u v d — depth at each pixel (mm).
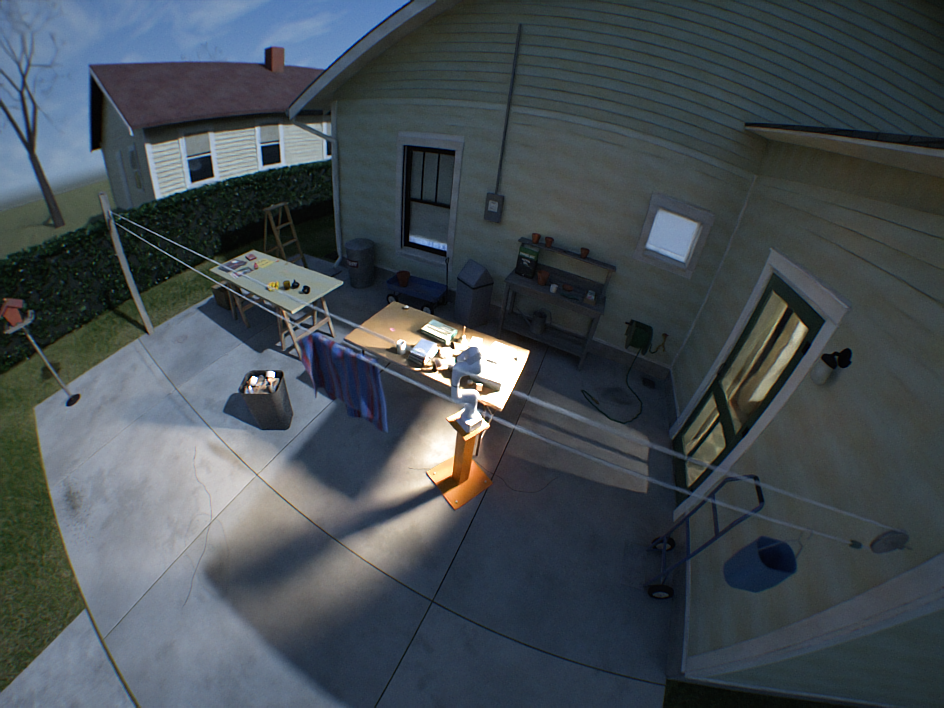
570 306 3511
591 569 1976
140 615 1053
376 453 2580
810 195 1449
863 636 492
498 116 3196
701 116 2336
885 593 445
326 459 2437
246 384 2362
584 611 1726
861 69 1274
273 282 3071
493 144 3393
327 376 1185
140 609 1080
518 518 2281
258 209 5884
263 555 1696
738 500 1579
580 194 3298
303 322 3911
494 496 2417
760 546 773
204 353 3126
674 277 3276
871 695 663
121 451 1866
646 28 2106
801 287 1488
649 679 1318
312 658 1278
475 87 3104
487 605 1736
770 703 996
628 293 3617
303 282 3243
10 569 761
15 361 1969
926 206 574
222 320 3686
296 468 2307
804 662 714
